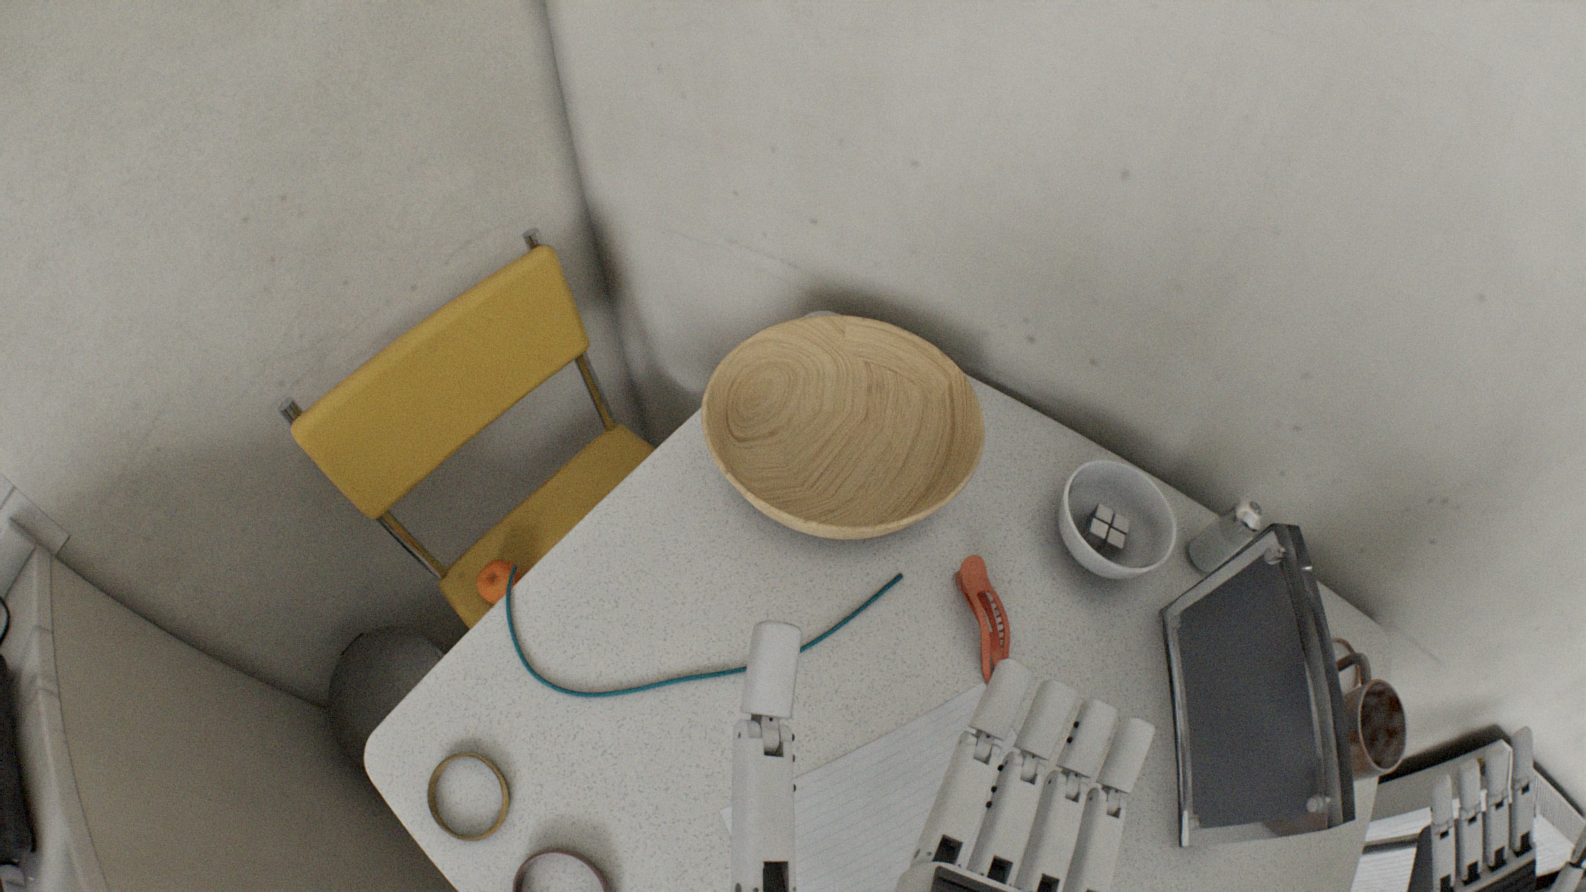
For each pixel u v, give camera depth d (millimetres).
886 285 578
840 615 410
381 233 553
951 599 416
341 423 484
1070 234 409
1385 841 312
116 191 244
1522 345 153
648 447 843
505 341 618
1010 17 311
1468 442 226
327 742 671
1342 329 284
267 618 610
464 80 528
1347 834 242
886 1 355
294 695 694
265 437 528
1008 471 489
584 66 594
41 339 218
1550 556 165
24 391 210
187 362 398
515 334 625
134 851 167
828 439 502
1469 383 208
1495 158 114
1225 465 437
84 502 310
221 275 397
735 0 425
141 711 301
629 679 379
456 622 1012
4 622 180
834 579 429
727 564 437
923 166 453
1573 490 132
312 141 416
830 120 473
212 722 421
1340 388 310
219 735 416
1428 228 187
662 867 298
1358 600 386
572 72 613
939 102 399
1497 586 231
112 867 131
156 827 213
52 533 270
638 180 697
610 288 941
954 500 471
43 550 253
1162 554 383
